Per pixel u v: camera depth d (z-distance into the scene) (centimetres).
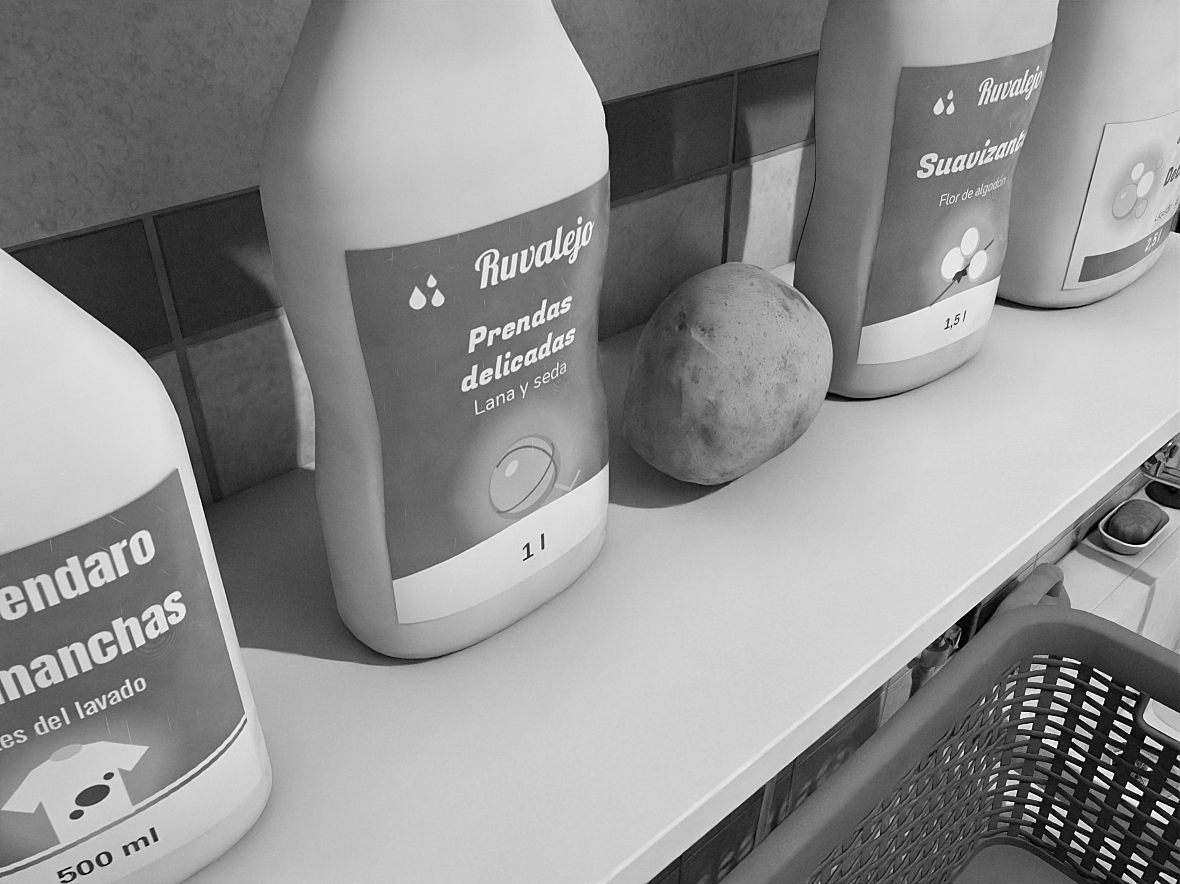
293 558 37.6
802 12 52.3
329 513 30.6
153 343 36.2
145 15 31.7
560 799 28.5
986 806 89.0
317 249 25.1
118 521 20.7
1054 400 46.7
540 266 28.2
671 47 47.2
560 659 33.1
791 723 30.7
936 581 36.1
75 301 33.8
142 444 20.8
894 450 43.3
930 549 37.7
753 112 52.8
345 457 29.1
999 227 45.6
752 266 42.3
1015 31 39.5
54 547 19.9
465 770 29.4
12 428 18.9
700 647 33.5
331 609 35.2
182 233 35.3
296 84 24.6
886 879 77.7
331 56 24.0
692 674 32.5
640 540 38.3
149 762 23.6
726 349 37.3
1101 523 126.9
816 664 32.8
